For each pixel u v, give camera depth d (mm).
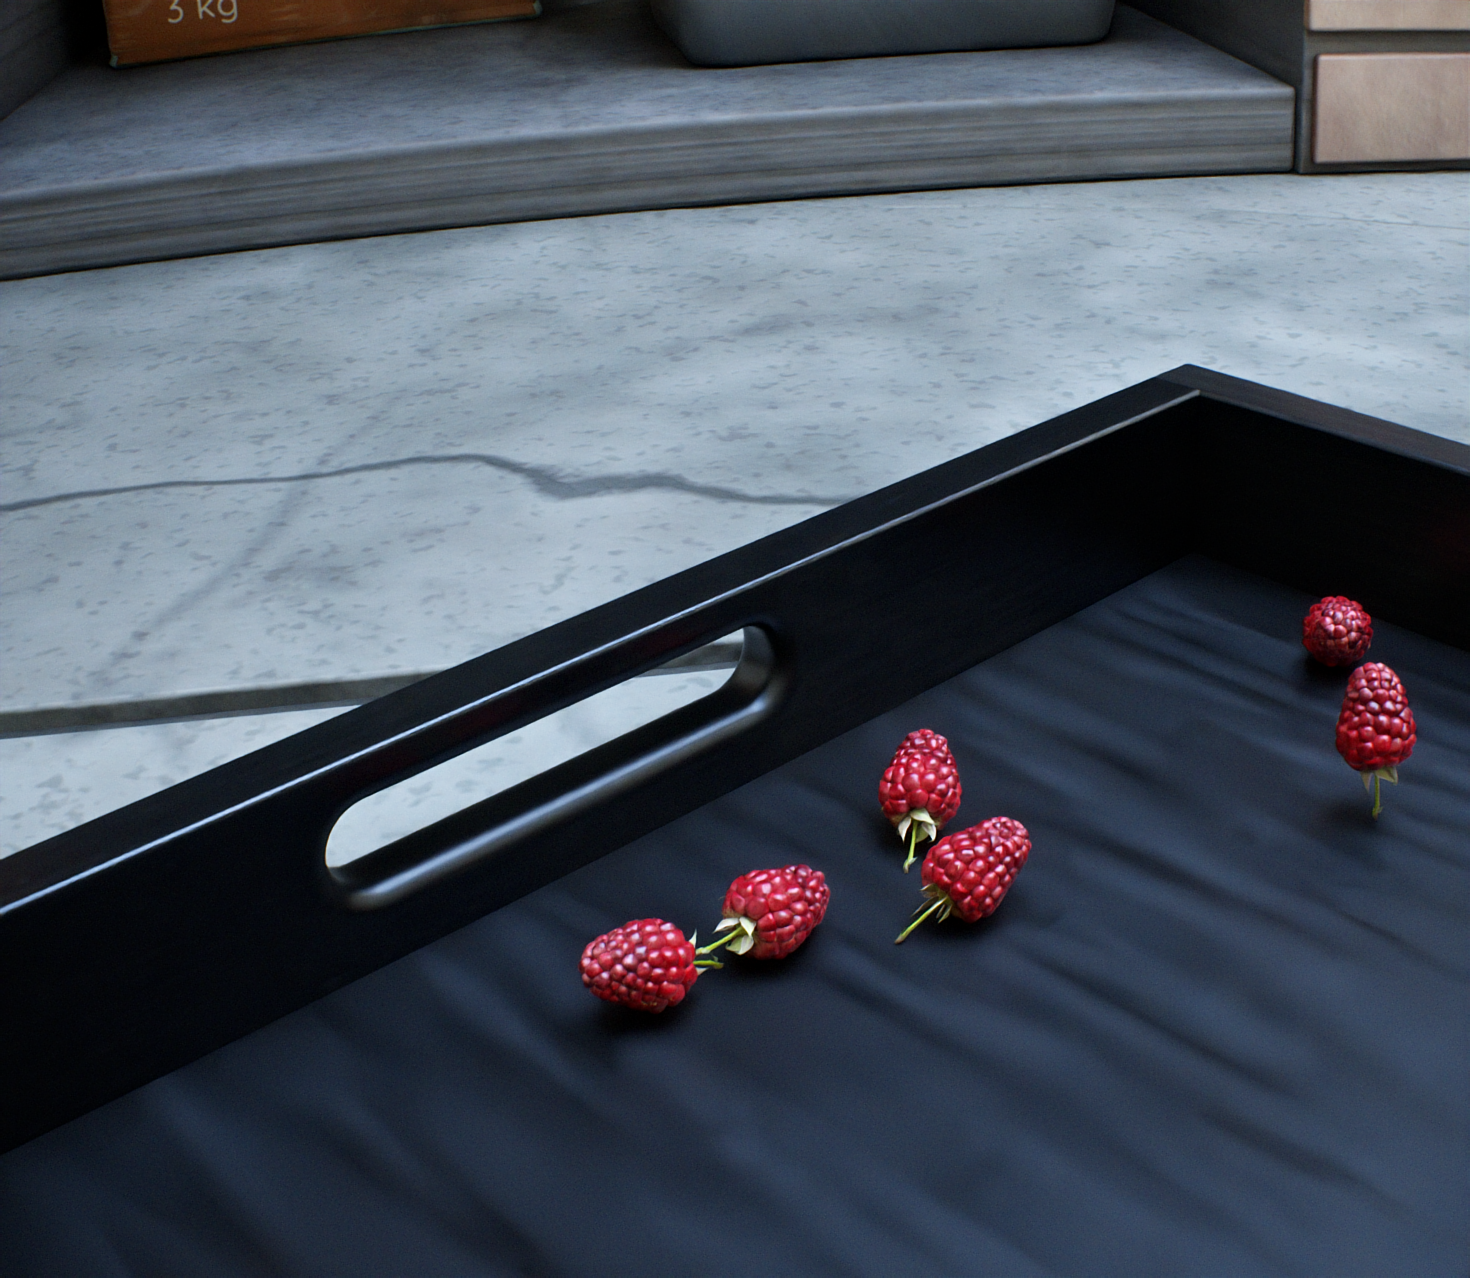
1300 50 793
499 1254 256
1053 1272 248
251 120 838
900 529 374
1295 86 804
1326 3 775
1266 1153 265
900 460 528
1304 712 379
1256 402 424
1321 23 779
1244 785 356
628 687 419
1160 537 439
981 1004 302
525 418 573
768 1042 296
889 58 881
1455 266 683
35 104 944
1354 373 579
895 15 870
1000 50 892
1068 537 413
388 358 633
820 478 519
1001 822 320
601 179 783
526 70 902
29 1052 273
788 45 869
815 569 361
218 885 289
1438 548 396
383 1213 263
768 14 859
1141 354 601
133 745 404
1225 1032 291
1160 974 306
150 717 426
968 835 319
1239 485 433
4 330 700
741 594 349
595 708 411
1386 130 805
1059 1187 263
